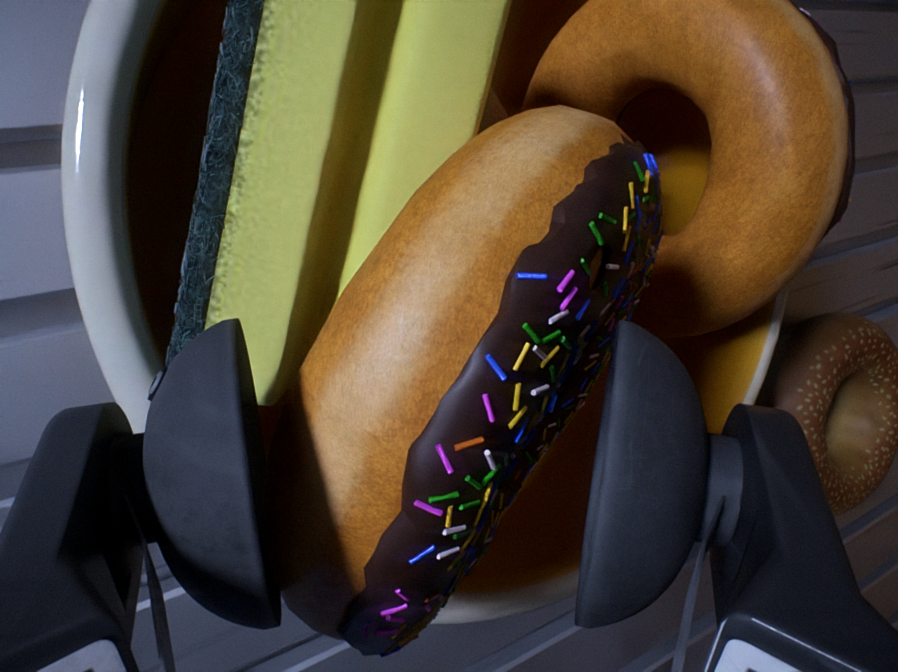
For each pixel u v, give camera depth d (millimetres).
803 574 54
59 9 157
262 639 198
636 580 67
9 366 159
